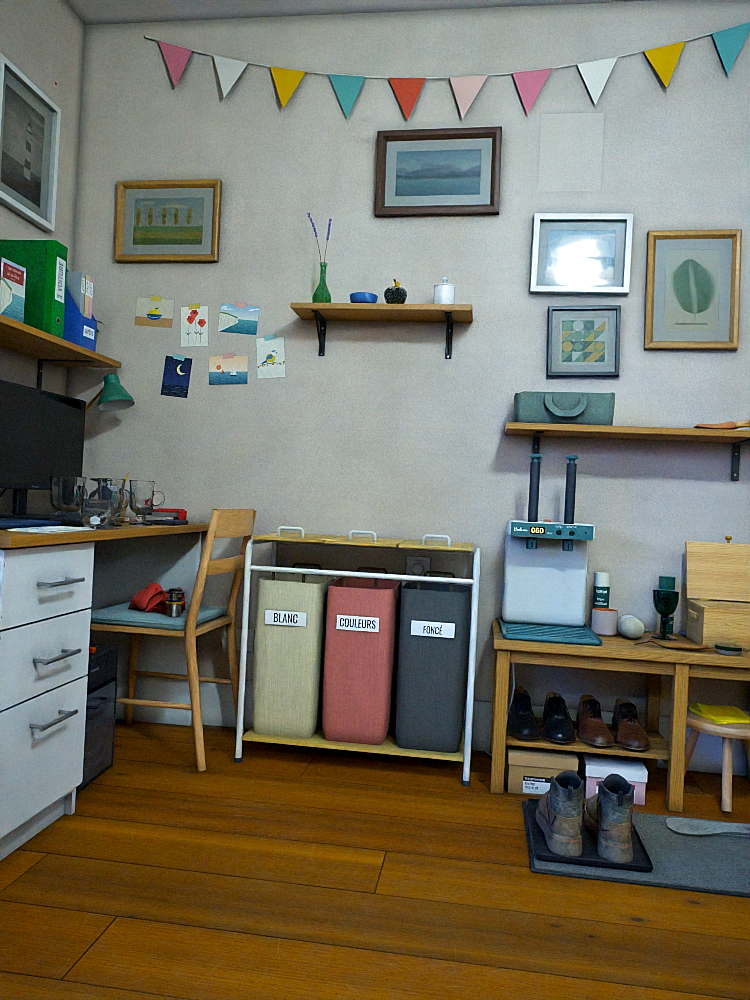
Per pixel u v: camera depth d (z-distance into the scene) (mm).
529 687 2623
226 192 2797
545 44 2639
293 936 1461
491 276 2657
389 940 1464
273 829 1926
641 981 1375
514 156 2650
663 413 2570
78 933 1436
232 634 2640
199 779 2238
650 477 2573
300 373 2750
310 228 2751
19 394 2327
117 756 2396
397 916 1550
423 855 1827
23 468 2363
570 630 2434
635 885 1729
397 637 2511
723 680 2533
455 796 2205
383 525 2701
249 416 2775
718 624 2248
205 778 2248
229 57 2801
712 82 2559
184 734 2646
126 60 2859
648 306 2555
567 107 2626
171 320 2821
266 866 1732
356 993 1302
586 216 2581
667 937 1522
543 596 2505
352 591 2379
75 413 2628
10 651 1634
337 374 2730
